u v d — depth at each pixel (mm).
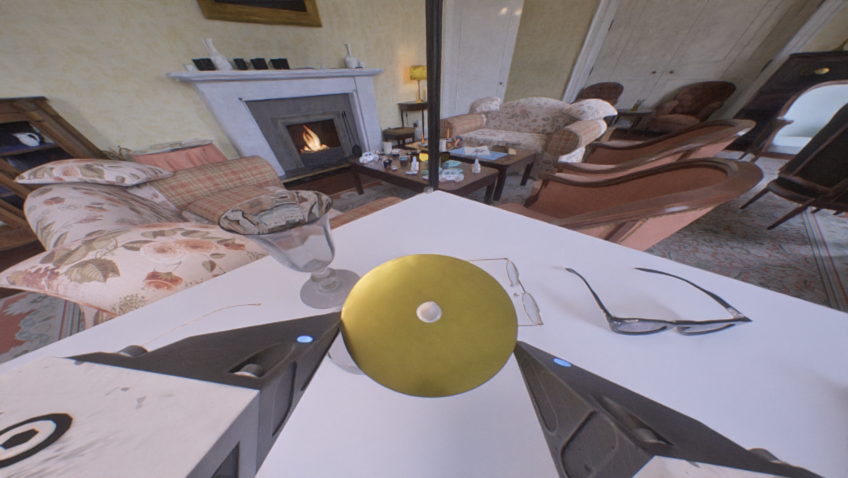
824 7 2607
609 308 312
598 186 1074
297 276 382
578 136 2107
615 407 66
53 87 1756
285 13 2305
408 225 501
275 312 324
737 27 3193
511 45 3796
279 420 64
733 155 3063
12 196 1843
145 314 329
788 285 1267
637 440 52
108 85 1906
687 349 264
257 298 346
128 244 506
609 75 4252
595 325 292
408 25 3168
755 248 1527
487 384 241
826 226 1702
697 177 751
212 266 535
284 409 66
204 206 1286
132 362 50
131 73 1945
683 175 800
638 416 62
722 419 211
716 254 1491
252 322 312
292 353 65
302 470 193
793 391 227
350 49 2880
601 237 637
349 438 209
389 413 223
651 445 51
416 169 1844
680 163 812
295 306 332
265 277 383
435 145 538
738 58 3322
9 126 1707
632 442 51
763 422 209
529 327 293
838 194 1398
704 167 744
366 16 2798
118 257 476
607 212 581
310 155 3171
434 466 192
